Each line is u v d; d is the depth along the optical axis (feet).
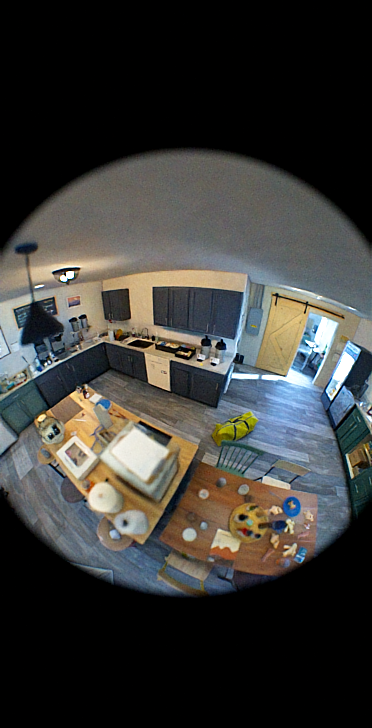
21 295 4.708
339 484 3.850
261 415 8.634
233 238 1.949
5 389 4.653
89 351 9.814
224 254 3.206
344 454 4.875
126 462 2.119
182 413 8.723
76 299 8.781
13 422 4.830
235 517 2.397
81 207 0.701
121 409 4.864
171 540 2.049
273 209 0.804
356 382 6.233
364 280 1.281
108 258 3.278
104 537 1.924
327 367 10.259
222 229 1.634
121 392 9.986
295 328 10.376
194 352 8.761
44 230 0.789
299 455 5.936
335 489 3.727
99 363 11.002
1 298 2.980
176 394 10.174
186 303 7.365
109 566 1.873
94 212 0.878
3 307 3.966
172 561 1.931
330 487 3.925
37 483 3.559
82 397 5.147
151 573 1.972
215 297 6.603
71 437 3.557
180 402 9.521
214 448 6.758
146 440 2.547
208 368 7.580
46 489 3.542
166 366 8.853
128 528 1.420
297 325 10.169
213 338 8.816
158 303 8.107
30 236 0.737
